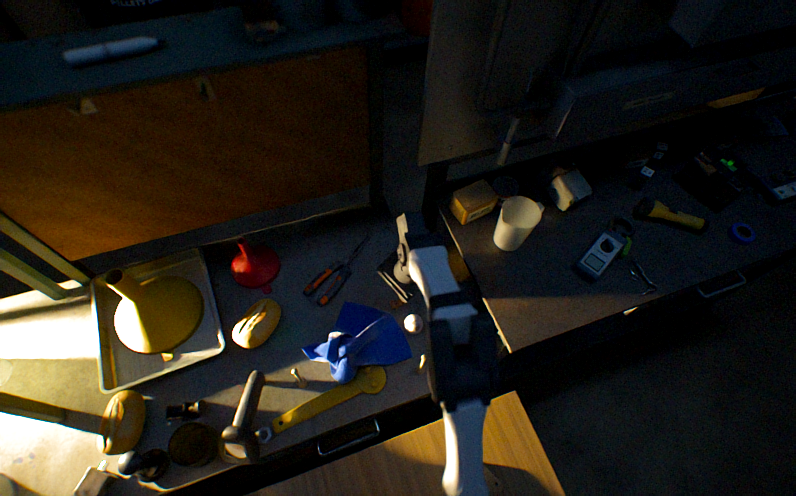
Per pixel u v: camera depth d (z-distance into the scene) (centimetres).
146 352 93.6
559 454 162.7
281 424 87.8
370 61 76.7
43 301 100.0
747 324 192.6
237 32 60.6
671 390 176.5
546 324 96.2
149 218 91.5
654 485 158.9
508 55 81.7
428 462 83.6
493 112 87.6
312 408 89.6
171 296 93.9
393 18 63.8
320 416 90.2
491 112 87.4
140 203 87.1
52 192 77.5
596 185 116.7
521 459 84.6
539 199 113.5
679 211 113.5
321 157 94.1
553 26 79.5
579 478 159.0
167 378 92.7
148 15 190.6
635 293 101.0
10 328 96.5
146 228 93.8
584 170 119.2
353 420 90.1
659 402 173.9
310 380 93.8
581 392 174.5
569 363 180.2
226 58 57.8
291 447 92.5
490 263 103.3
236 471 136.0
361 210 116.5
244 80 72.1
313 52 60.5
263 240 110.6
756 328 191.8
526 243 106.5
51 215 81.8
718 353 185.3
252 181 92.9
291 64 72.6
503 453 85.0
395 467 83.0
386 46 243.4
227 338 97.6
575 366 179.7
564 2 75.8
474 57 79.2
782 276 205.8
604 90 84.6
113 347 95.1
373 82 80.8
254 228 206.1
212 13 62.5
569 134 93.5
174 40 59.2
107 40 58.5
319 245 110.6
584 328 165.2
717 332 190.1
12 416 87.7
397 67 268.5
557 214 111.3
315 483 81.0
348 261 106.8
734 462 164.0
